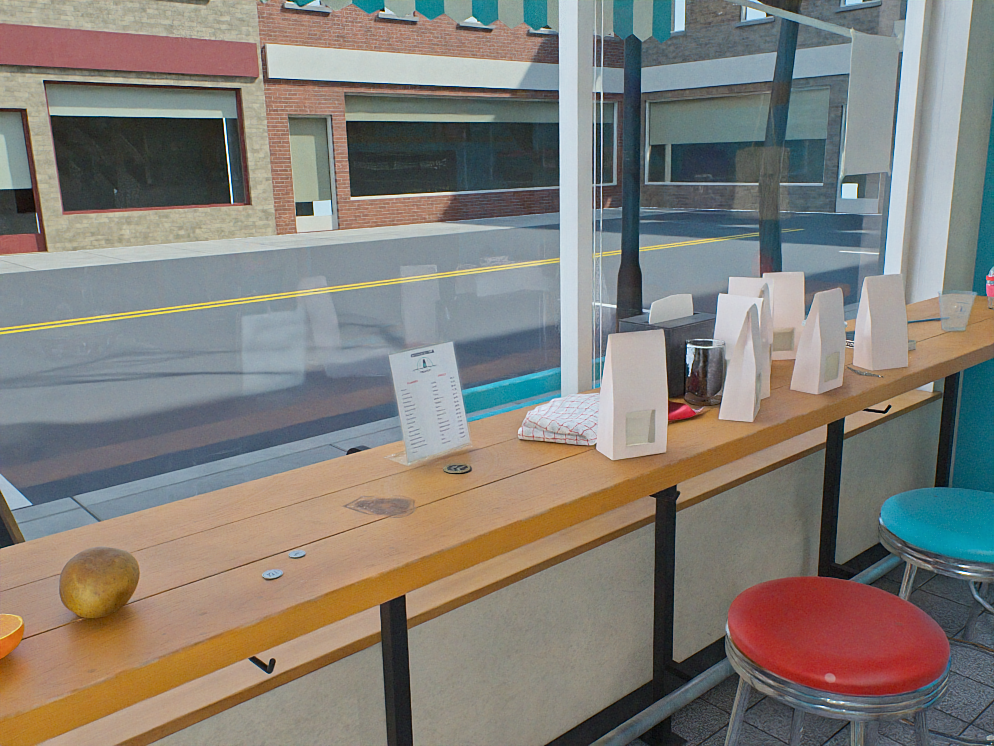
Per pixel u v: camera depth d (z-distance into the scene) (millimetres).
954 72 2953
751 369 1651
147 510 1317
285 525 1250
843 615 1510
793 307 2141
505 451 1540
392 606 1567
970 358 2213
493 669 1916
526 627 1964
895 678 1358
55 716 865
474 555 1199
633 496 1409
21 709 846
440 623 1791
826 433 2749
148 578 1101
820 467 2735
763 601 1563
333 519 1266
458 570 1184
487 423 1704
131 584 1004
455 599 1775
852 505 2920
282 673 1534
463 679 1861
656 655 2174
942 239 3070
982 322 2561
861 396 1866
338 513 1287
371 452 1551
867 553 3039
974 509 1938
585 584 2076
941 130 3013
